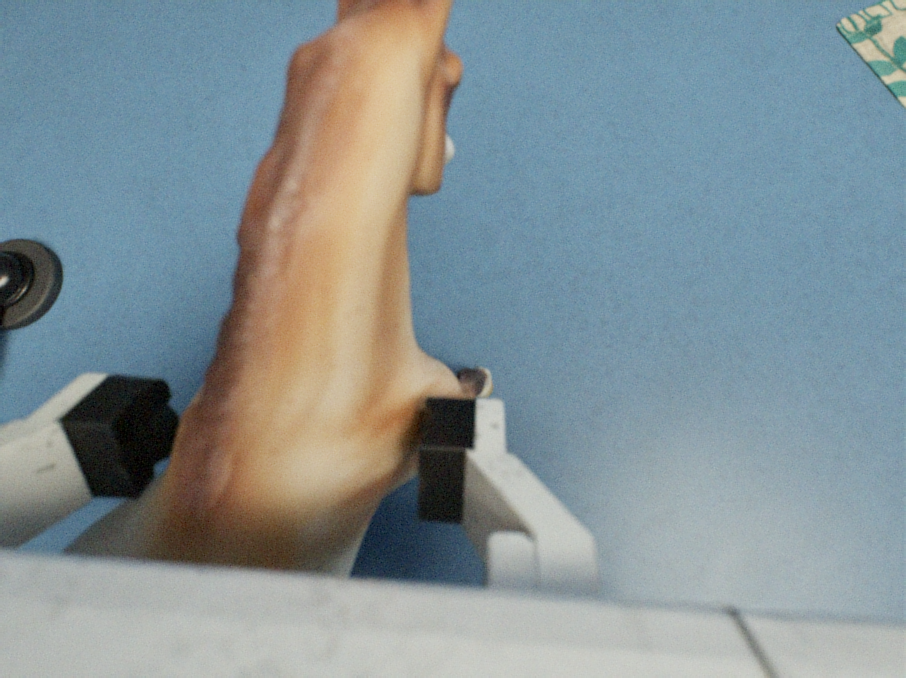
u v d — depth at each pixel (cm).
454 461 8.6
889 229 21.5
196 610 5.0
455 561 19.4
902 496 18.9
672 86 24.0
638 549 19.1
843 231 21.6
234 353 7.4
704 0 25.1
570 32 25.2
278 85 25.6
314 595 5.2
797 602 18.3
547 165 23.4
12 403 22.3
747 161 22.8
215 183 24.4
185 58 26.5
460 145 24.0
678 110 23.7
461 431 8.9
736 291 21.3
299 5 26.8
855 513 18.9
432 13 7.8
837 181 22.2
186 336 22.6
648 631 5.0
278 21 26.7
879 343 20.4
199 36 26.8
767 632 5.1
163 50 26.7
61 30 27.6
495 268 22.3
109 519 9.8
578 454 20.1
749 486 19.4
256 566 8.6
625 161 23.2
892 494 18.9
